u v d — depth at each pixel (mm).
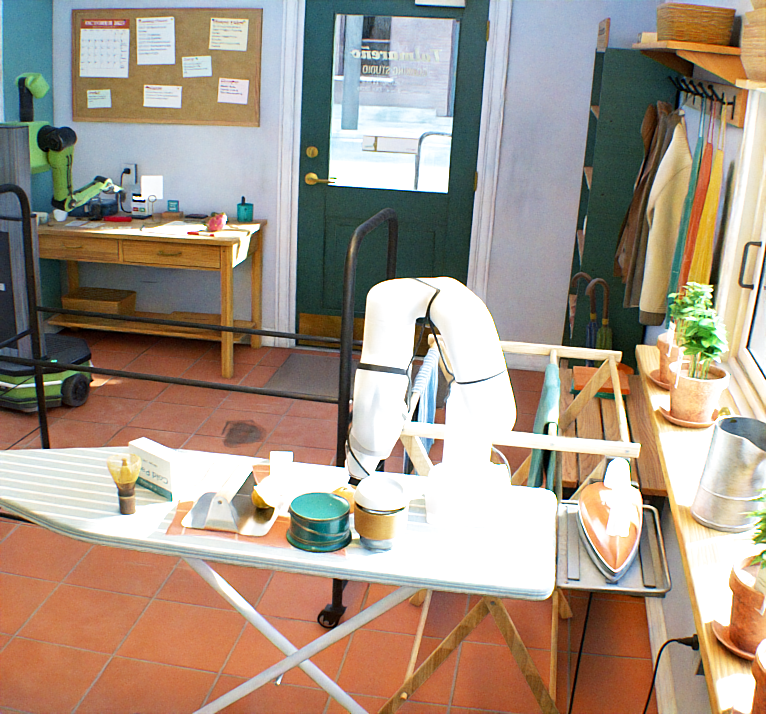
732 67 2244
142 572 2912
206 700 2348
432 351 2400
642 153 3580
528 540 1612
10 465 1776
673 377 1946
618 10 4177
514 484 2607
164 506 1663
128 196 4898
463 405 1494
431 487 1666
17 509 1634
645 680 2497
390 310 1486
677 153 2867
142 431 3944
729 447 1489
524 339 4867
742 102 2255
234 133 4684
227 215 4856
